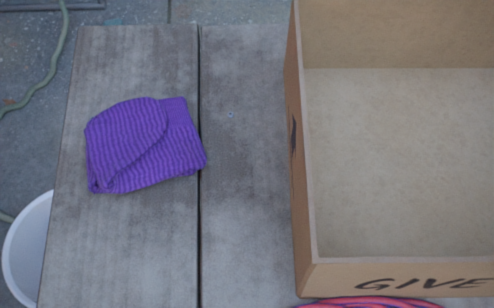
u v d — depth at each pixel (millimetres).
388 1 473
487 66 564
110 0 1689
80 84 555
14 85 1522
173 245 470
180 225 479
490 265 352
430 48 535
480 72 564
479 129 529
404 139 522
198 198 504
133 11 1667
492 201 490
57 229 476
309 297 443
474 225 479
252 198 493
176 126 518
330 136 523
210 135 526
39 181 1373
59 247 468
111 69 565
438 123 532
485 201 490
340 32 511
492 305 448
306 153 382
